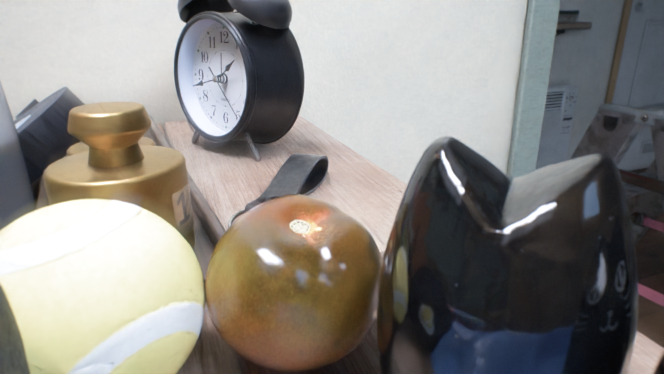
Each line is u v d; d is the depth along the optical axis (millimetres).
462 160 114
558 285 98
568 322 98
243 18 383
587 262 98
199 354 180
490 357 101
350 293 146
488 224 104
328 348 147
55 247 128
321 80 604
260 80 370
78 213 139
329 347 147
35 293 121
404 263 113
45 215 138
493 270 101
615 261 100
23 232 132
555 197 102
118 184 191
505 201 111
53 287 122
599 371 101
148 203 199
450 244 106
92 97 515
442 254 106
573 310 98
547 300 98
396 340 116
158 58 526
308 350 145
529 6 677
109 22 499
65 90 312
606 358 101
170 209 208
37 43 482
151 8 509
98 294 125
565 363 99
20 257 126
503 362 100
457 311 103
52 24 481
